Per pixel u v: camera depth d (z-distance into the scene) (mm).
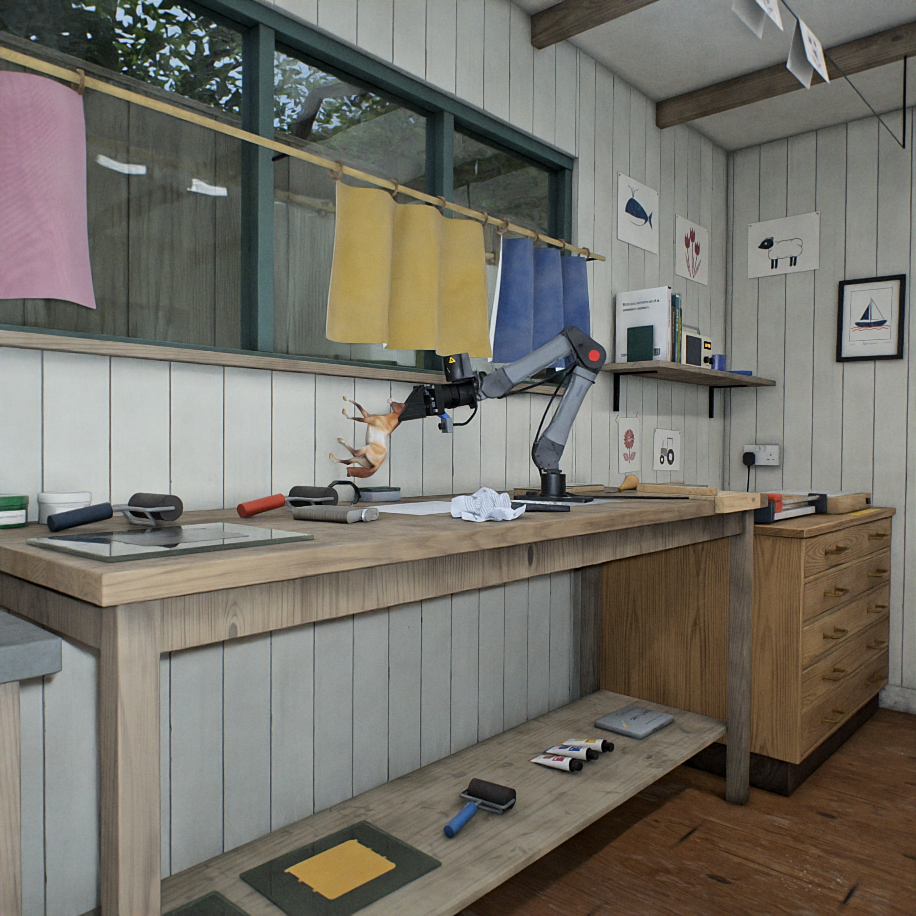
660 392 3018
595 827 2072
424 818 1674
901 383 2990
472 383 1888
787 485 3286
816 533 2270
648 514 1692
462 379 1877
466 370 1866
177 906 1347
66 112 1276
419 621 2045
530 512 1580
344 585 1111
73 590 864
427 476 2057
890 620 3023
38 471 1337
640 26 2410
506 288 2204
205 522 1333
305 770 1776
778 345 3306
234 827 1640
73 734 1389
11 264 1250
